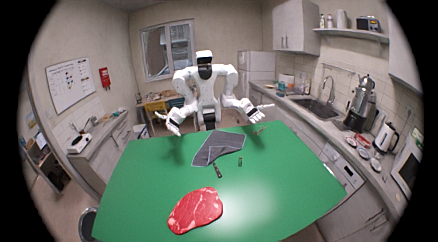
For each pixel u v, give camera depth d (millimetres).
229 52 2340
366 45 401
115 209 362
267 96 1610
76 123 698
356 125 592
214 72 915
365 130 598
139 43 1852
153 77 2354
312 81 1302
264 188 509
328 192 397
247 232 338
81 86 755
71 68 544
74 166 560
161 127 2596
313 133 866
